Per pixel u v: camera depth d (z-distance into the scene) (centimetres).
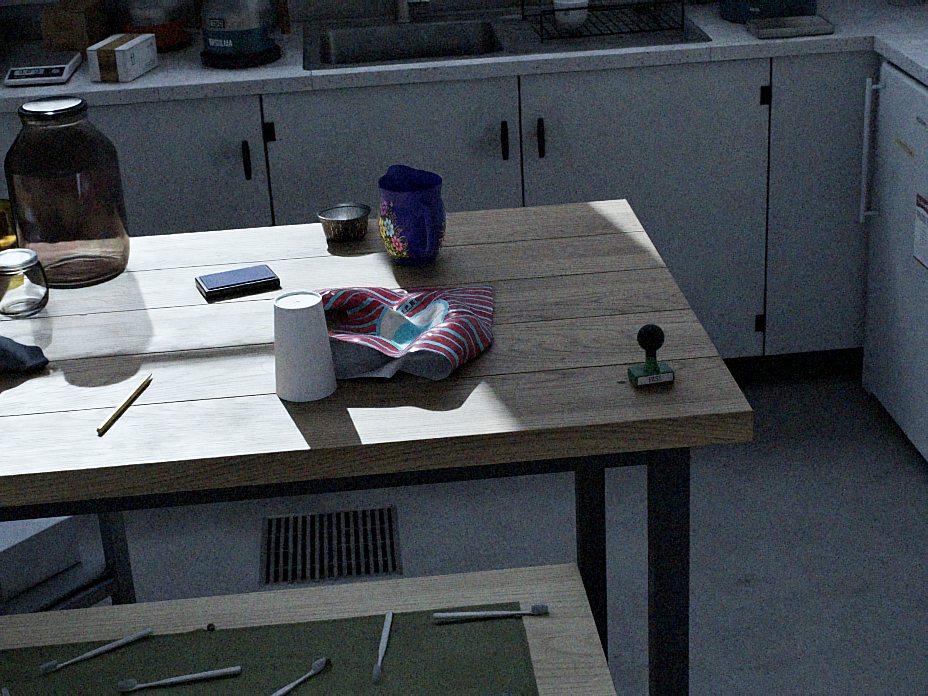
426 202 225.6
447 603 262.5
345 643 253.0
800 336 391.5
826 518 338.3
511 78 359.5
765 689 283.7
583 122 365.1
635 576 320.9
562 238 238.2
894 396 367.6
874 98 369.2
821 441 371.3
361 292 209.1
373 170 365.0
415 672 244.7
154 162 359.6
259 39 363.0
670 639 199.2
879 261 370.3
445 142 363.9
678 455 189.0
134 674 248.2
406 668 245.8
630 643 299.2
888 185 359.7
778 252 382.2
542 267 227.2
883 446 367.4
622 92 363.1
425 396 188.9
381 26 396.3
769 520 338.8
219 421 185.5
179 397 192.3
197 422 185.5
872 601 308.1
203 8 362.6
